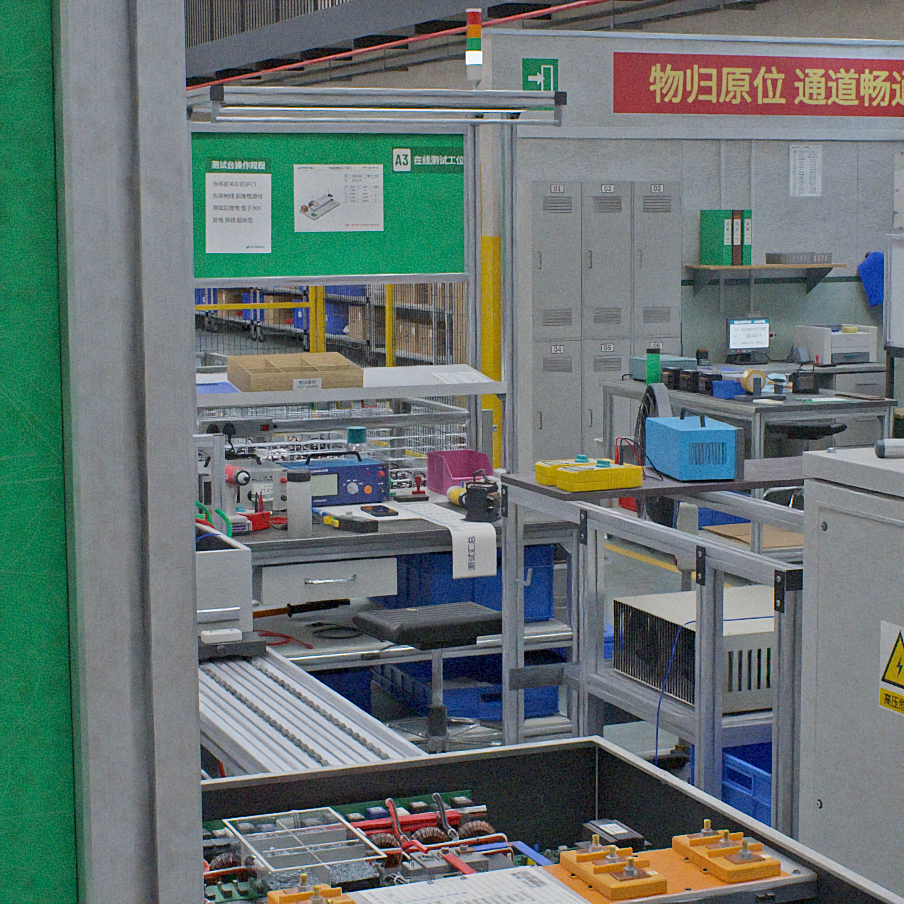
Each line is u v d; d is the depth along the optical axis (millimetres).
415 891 2260
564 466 4726
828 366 11499
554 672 5038
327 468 6278
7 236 656
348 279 6524
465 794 2751
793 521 4460
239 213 6369
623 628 4509
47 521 671
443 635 5340
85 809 671
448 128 6595
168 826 681
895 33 13712
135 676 683
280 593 5718
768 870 2298
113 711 670
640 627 4523
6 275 657
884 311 10791
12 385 662
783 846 2384
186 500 671
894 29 13720
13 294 659
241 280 6384
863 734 3345
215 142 6316
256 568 5741
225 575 4392
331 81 24596
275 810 2672
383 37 22036
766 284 11977
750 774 4024
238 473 5671
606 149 11497
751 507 4610
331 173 6467
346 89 5751
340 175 6479
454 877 2307
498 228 11303
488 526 5908
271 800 2668
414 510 6214
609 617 8325
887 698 3273
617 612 4538
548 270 10963
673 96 11614
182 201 660
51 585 674
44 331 664
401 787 2736
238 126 6335
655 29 16882
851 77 12038
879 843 3316
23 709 675
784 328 12054
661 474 4961
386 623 5376
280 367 6271
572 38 11345
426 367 6654
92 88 645
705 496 4807
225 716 3887
